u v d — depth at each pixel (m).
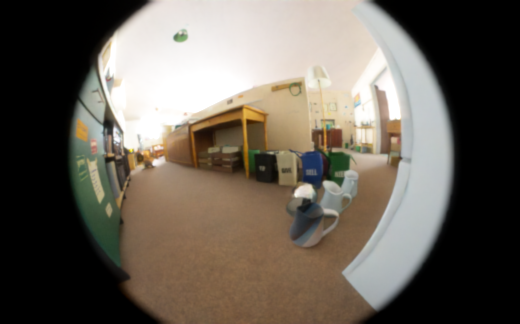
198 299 0.091
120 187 0.429
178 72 1.771
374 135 1.935
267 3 0.413
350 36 0.655
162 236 0.303
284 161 0.878
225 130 1.907
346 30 0.560
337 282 0.127
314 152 0.981
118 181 0.415
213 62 1.867
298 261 0.258
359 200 0.512
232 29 0.951
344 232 0.327
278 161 0.901
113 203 0.179
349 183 0.554
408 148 0.064
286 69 2.479
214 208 0.617
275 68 2.453
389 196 0.405
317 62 1.914
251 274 0.223
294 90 1.227
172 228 0.379
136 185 0.805
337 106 3.552
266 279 0.202
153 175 1.267
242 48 1.549
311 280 0.170
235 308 0.091
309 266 0.227
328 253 0.256
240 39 1.257
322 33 0.888
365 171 0.972
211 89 3.378
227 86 3.390
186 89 2.837
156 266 0.138
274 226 0.463
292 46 1.474
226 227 0.459
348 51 1.105
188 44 1.001
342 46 1.037
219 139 2.024
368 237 0.237
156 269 0.126
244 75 2.779
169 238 0.309
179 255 0.241
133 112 2.471
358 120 2.978
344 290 0.086
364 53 0.894
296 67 2.324
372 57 0.851
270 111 1.448
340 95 3.354
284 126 1.403
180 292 0.089
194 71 2.004
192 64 1.686
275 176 1.062
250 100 1.555
